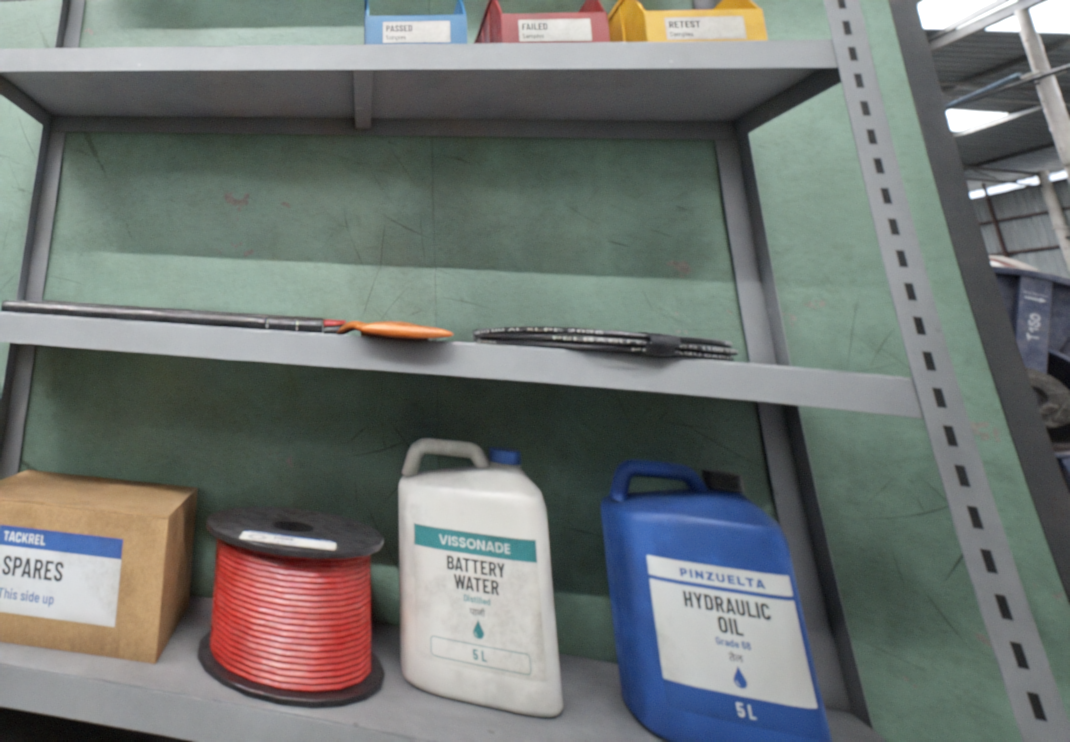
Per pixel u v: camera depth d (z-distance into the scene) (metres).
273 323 1.073
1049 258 16.229
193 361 1.299
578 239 1.244
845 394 0.825
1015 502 1.041
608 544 0.964
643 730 0.870
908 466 1.070
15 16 1.607
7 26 1.602
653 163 1.261
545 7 1.387
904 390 0.818
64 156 1.475
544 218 1.265
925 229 1.158
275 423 1.241
